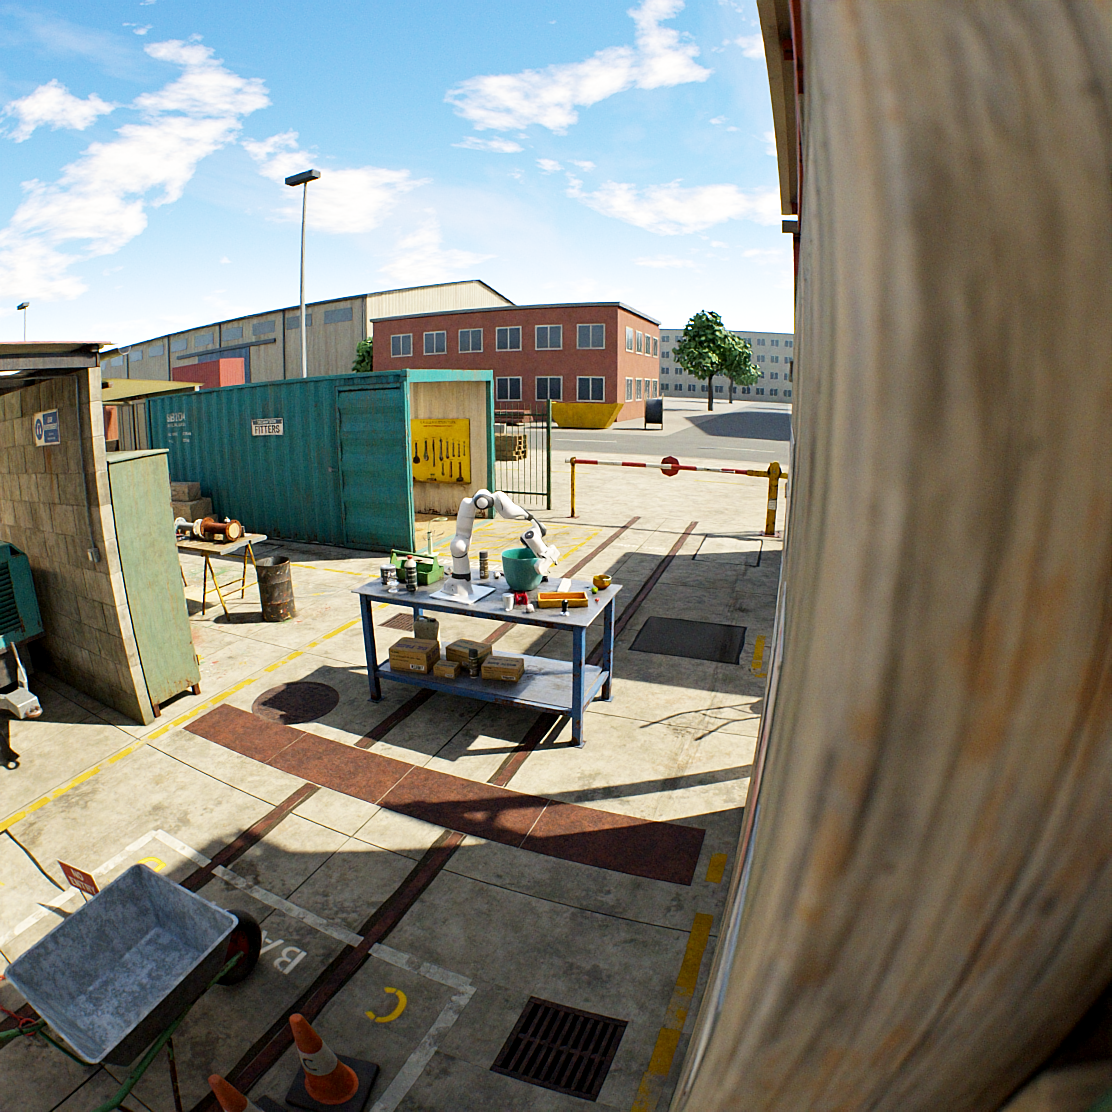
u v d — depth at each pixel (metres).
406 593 4.200
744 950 0.416
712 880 2.729
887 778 0.179
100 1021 1.324
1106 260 0.113
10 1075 1.104
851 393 0.245
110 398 4.516
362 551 8.544
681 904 2.590
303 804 3.259
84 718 3.870
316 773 3.561
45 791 2.951
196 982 1.537
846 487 0.253
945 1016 0.191
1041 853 0.162
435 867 2.842
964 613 0.158
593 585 4.369
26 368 2.731
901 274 0.143
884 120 0.131
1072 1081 0.097
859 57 0.143
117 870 2.479
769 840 0.450
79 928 1.529
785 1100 0.237
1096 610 0.140
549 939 2.409
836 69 0.199
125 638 3.708
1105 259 0.113
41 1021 1.215
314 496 8.775
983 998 0.182
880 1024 0.204
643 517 10.623
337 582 7.207
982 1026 0.185
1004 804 0.165
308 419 8.476
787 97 1.449
